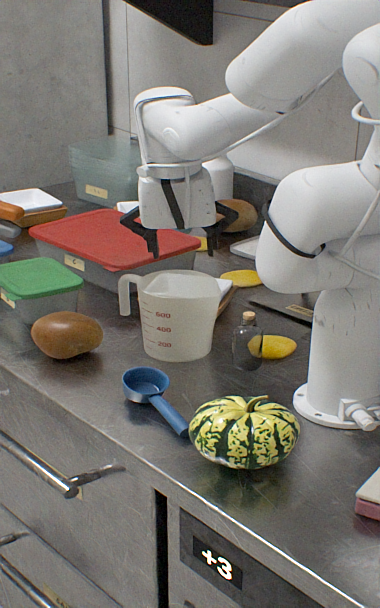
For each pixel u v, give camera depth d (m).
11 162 2.176
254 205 1.958
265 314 1.545
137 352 1.428
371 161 1.016
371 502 1.062
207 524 1.113
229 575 1.153
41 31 2.072
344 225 1.030
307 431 1.236
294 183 1.029
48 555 1.564
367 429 1.201
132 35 2.124
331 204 1.013
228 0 1.864
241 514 1.081
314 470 1.158
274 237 1.083
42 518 1.524
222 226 1.437
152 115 1.265
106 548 1.382
